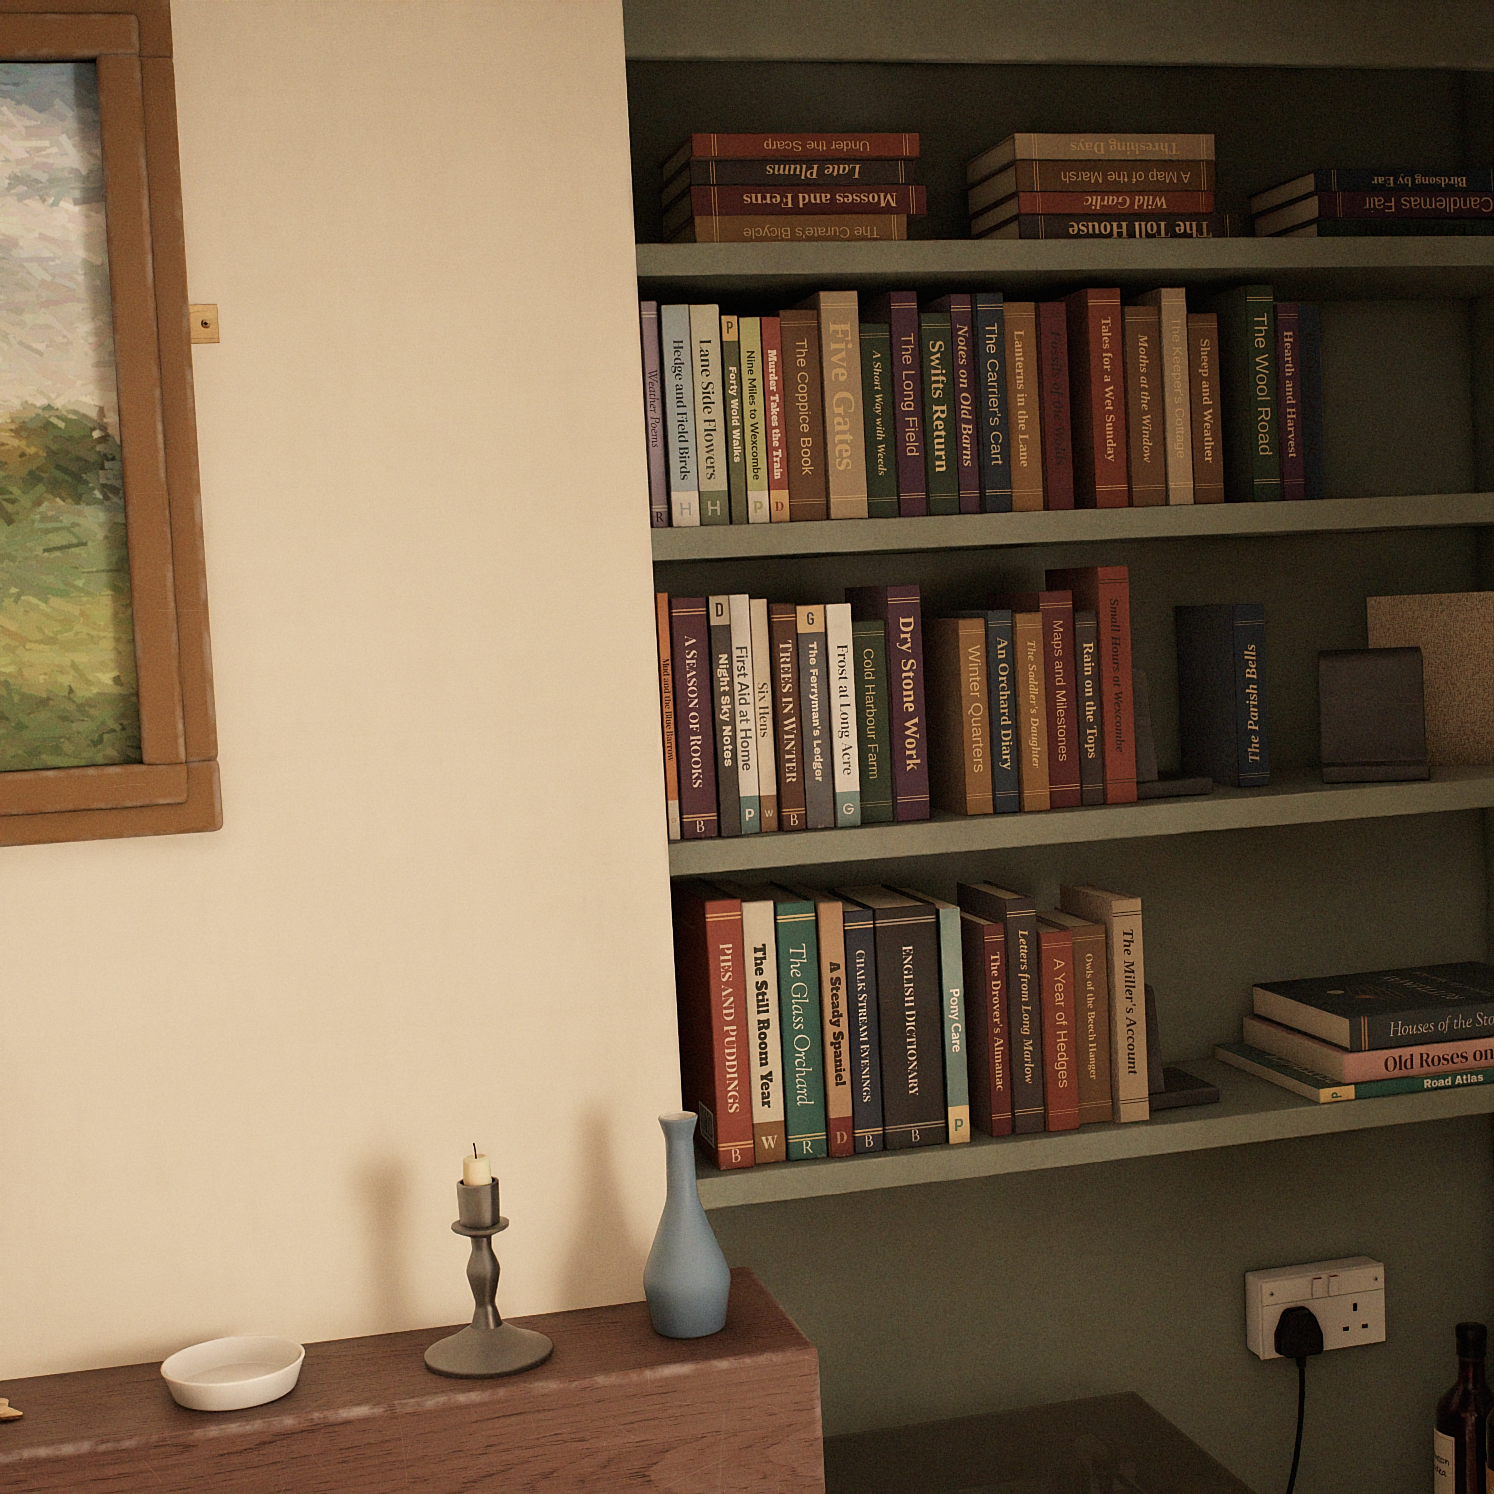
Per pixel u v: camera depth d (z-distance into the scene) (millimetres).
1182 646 2197
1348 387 2256
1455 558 2297
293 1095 1605
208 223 1555
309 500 1584
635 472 1640
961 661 1952
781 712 1903
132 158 1507
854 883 2157
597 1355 1560
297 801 1594
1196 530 1969
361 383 1588
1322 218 2028
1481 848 2324
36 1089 1560
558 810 1641
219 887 1584
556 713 1636
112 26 1499
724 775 1892
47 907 1555
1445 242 2014
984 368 1934
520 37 1601
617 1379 1522
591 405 1629
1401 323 2267
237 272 1562
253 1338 1570
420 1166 1630
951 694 1979
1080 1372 2246
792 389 1897
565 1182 1658
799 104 2100
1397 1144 2320
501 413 1614
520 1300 1654
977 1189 2206
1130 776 1999
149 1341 1589
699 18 1809
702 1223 1593
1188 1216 2265
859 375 1907
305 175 1570
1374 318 2259
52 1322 1572
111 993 1569
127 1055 1574
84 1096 1569
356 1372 1549
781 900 1952
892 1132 1953
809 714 1914
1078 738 1990
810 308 1924
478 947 1632
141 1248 1584
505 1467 1505
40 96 1510
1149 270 1954
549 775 1637
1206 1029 2258
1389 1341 2331
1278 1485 2309
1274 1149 2285
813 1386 1557
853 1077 1941
